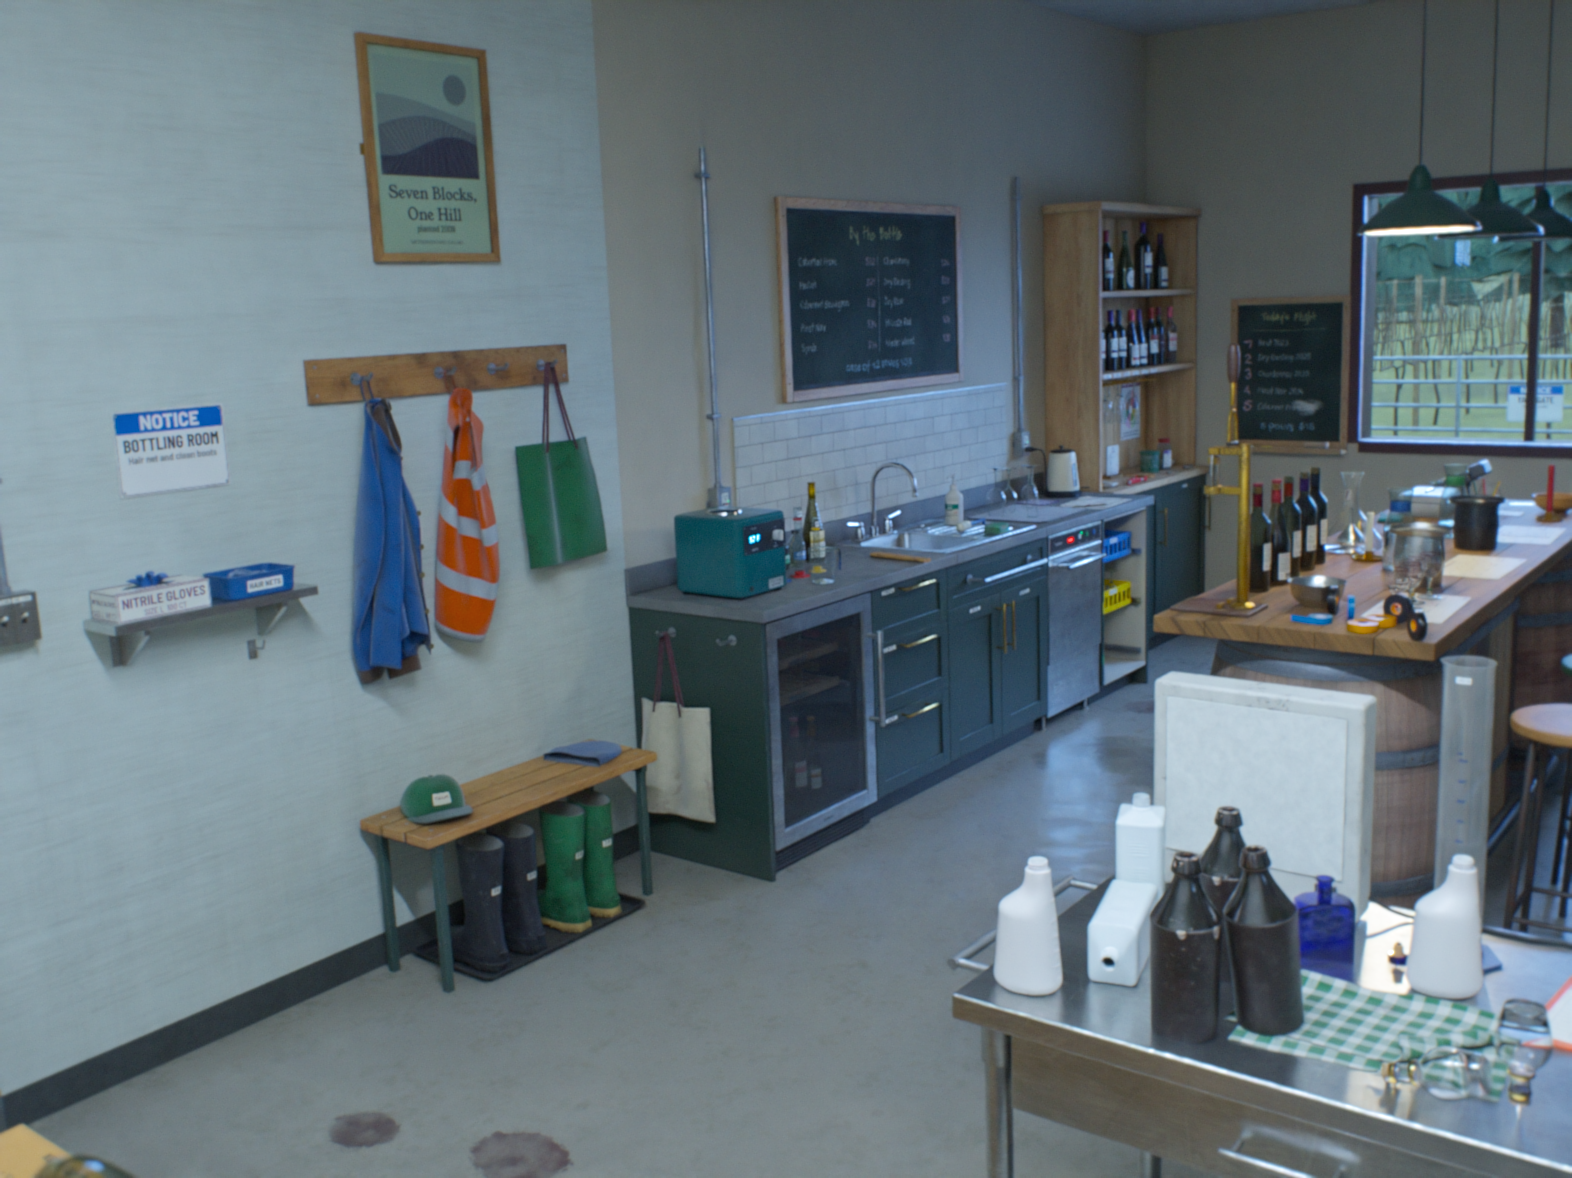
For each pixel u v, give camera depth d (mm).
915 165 6196
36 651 3433
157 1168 3300
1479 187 6987
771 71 5396
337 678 4107
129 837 3653
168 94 3579
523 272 4529
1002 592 5892
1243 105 7607
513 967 4214
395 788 4297
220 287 3731
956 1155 3236
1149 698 6837
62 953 3538
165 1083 3677
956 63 6387
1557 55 6705
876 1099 3479
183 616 3561
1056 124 7142
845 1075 3594
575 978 4182
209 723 3804
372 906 4264
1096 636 6610
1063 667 6396
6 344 3323
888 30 5963
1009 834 5173
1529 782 3723
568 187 4648
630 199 4872
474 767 4531
